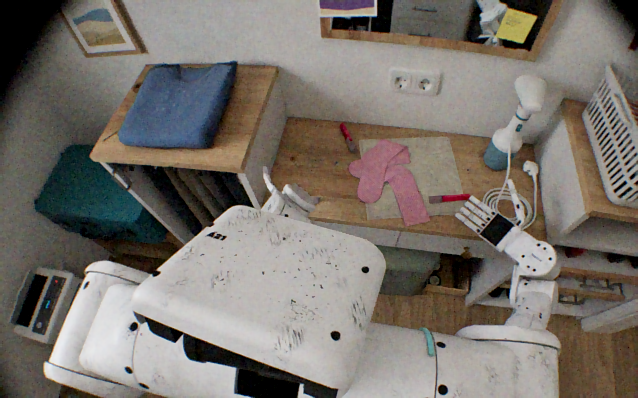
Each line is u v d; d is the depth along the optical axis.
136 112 0.833
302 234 0.206
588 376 1.458
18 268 1.178
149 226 1.221
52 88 1.123
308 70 0.965
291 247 0.194
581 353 1.505
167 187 1.138
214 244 0.188
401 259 1.280
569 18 0.680
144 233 1.231
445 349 0.262
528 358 0.283
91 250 1.593
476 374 0.256
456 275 1.680
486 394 0.254
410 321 1.601
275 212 0.600
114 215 1.157
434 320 1.600
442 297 1.645
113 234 1.260
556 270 0.719
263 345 0.144
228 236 0.195
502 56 0.819
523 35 0.731
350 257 0.193
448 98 0.980
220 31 0.872
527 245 0.727
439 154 1.065
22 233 1.183
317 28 0.835
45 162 1.249
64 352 0.293
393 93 0.998
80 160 1.275
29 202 1.199
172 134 0.800
